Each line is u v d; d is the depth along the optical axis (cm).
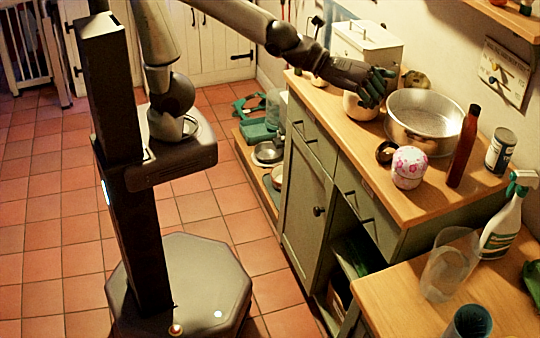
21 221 218.9
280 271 183.3
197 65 307.9
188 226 210.3
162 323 139.7
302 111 140.6
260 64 313.1
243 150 234.0
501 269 83.3
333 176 125.5
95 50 89.7
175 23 286.8
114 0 285.7
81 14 286.2
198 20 289.1
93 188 237.4
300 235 163.5
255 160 223.8
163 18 98.0
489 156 94.4
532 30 69.9
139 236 121.1
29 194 236.1
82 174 247.8
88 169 251.1
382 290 86.5
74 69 307.1
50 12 286.0
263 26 84.0
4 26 476.3
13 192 238.2
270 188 207.9
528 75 85.5
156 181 109.5
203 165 112.7
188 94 106.9
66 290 182.0
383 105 124.9
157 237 124.1
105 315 170.8
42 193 236.3
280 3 234.9
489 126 106.2
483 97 107.0
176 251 166.0
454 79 119.4
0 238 209.0
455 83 119.3
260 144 229.8
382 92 80.5
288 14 230.3
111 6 287.6
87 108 306.6
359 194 110.5
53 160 260.4
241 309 143.5
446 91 124.7
